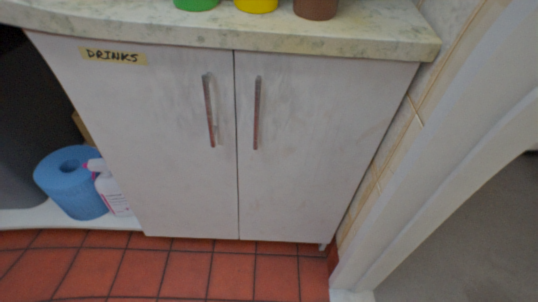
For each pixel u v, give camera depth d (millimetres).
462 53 413
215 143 596
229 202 837
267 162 701
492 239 1201
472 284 1075
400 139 577
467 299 1040
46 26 442
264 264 1065
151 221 925
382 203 633
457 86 414
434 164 516
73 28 441
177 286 996
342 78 524
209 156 688
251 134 631
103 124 617
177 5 461
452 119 439
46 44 489
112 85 544
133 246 1079
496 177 1425
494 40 362
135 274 1013
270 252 1097
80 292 970
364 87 537
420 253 1136
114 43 482
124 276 1007
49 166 912
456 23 432
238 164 708
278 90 544
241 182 764
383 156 647
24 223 994
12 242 1074
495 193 1359
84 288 977
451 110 426
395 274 1074
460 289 1058
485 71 379
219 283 1011
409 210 631
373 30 461
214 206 854
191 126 617
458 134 461
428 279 1071
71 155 946
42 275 1003
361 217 759
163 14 449
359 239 759
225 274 1033
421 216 625
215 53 492
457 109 425
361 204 763
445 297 1035
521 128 435
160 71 519
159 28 436
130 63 507
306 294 1007
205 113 589
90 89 551
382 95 550
